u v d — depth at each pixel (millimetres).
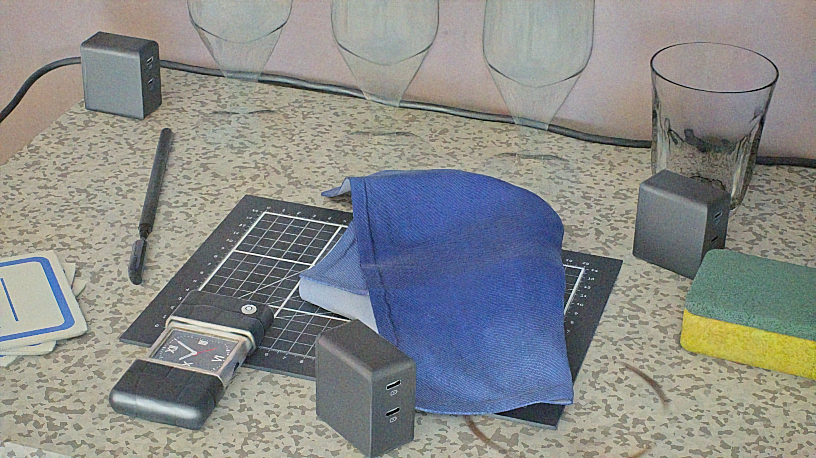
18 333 857
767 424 812
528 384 817
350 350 768
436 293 886
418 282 893
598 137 1088
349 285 896
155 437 790
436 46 1123
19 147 1277
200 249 946
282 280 917
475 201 961
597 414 816
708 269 882
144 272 928
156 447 783
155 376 807
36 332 859
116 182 1024
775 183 1045
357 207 947
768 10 1039
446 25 1114
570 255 950
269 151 1068
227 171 1041
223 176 1035
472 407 808
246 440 790
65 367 841
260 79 1166
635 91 1093
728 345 855
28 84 1171
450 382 825
